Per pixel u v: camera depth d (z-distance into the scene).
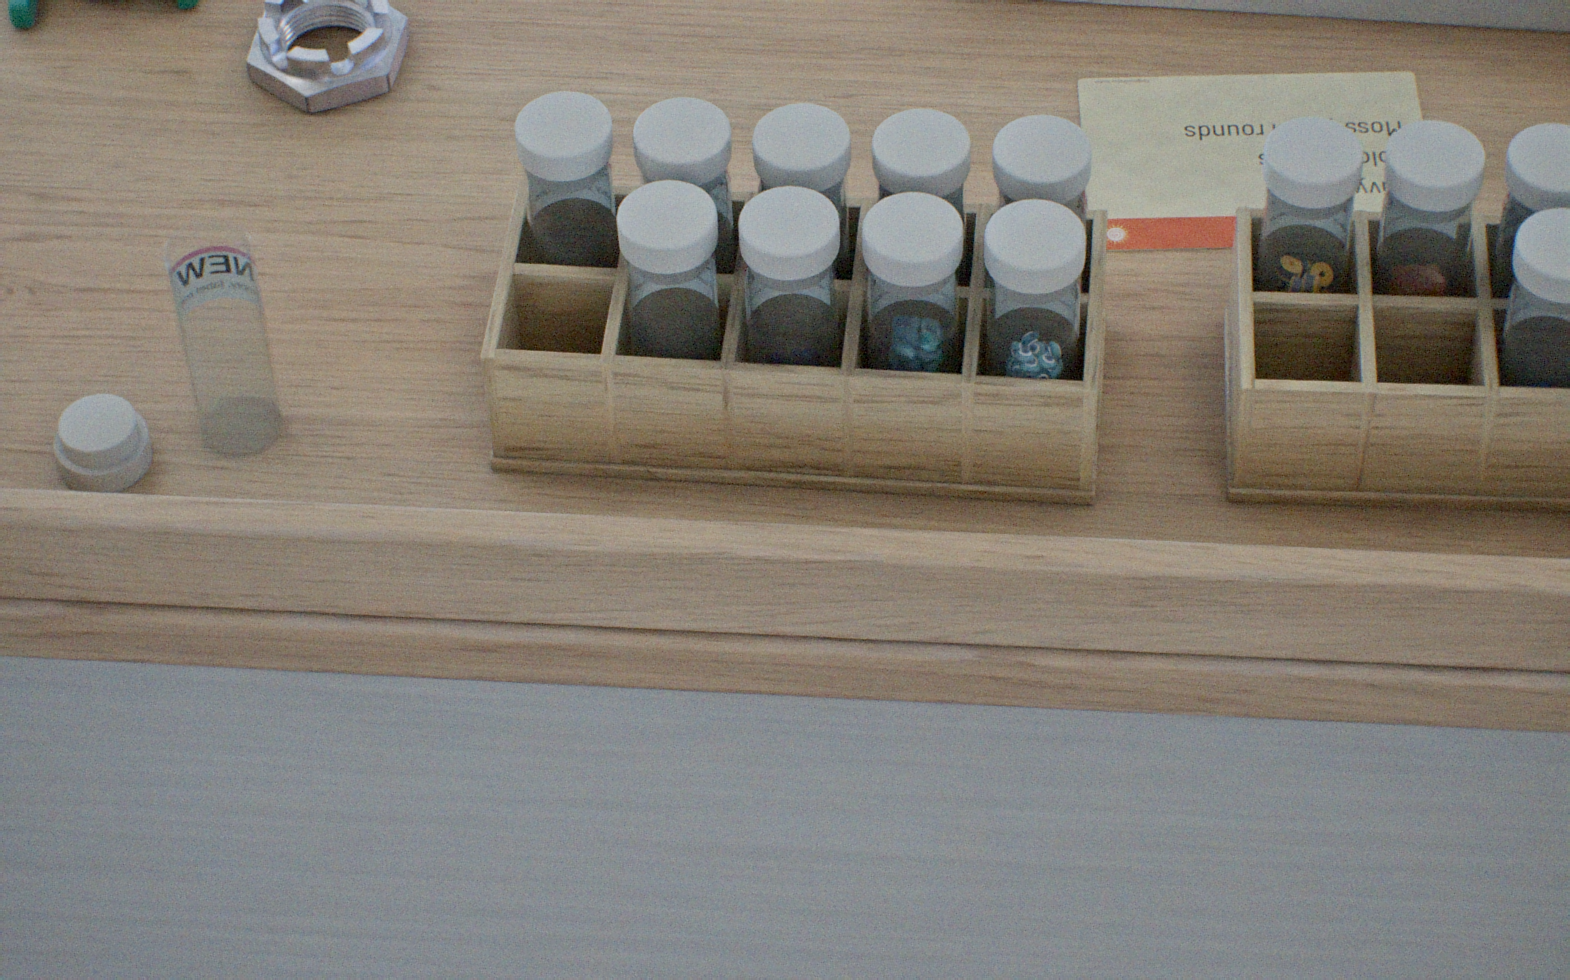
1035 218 0.985
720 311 1.036
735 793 1.075
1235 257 1.040
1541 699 0.988
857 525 1.026
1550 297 0.970
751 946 1.131
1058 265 0.973
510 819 1.094
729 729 1.053
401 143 1.136
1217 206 1.106
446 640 1.009
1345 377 1.037
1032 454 1.017
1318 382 0.996
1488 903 1.083
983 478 1.026
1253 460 1.016
